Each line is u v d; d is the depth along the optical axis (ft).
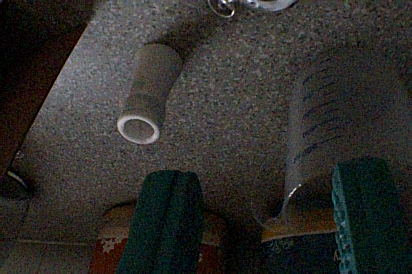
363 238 0.221
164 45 0.958
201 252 1.355
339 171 0.270
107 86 1.081
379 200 0.239
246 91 1.043
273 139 1.165
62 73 1.061
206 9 0.878
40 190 1.523
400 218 0.230
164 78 0.920
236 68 0.992
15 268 1.828
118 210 1.496
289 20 0.874
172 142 1.222
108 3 0.889
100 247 1.415
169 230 0.253
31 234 1.840
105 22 0.928
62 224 1.712
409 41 0.867
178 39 0.946
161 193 0.279
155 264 0.233
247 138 1.174
